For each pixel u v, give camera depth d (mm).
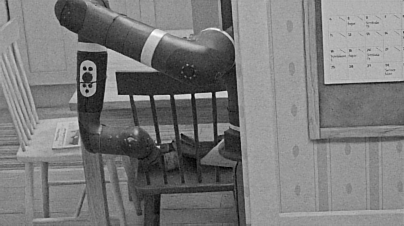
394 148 2203
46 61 5745
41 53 5732
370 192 2241
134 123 3570
